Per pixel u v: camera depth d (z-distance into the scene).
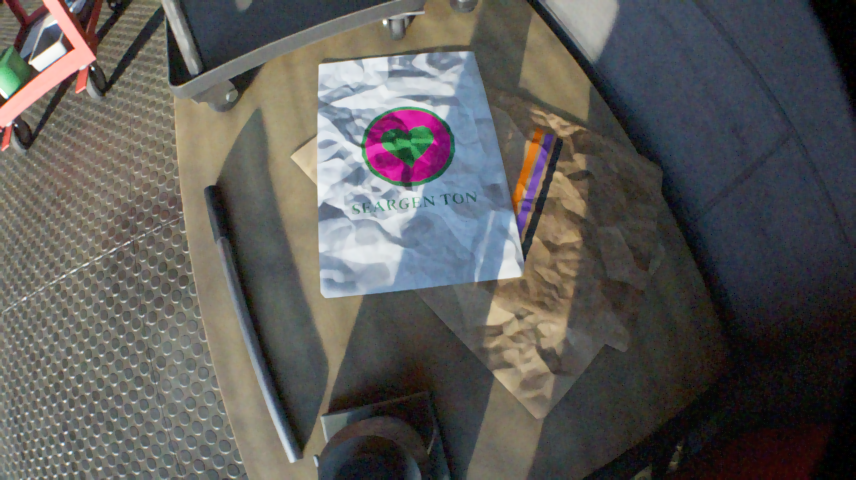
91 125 0.831
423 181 0.489
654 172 0.497
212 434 0.599
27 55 0.761
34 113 0.874
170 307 0.673
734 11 0.280
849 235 0.218
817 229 0.263
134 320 0.663
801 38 0.210
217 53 0.461
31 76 0.718
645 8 0.410
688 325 0.427
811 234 0.273
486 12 0.601
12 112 0.693
